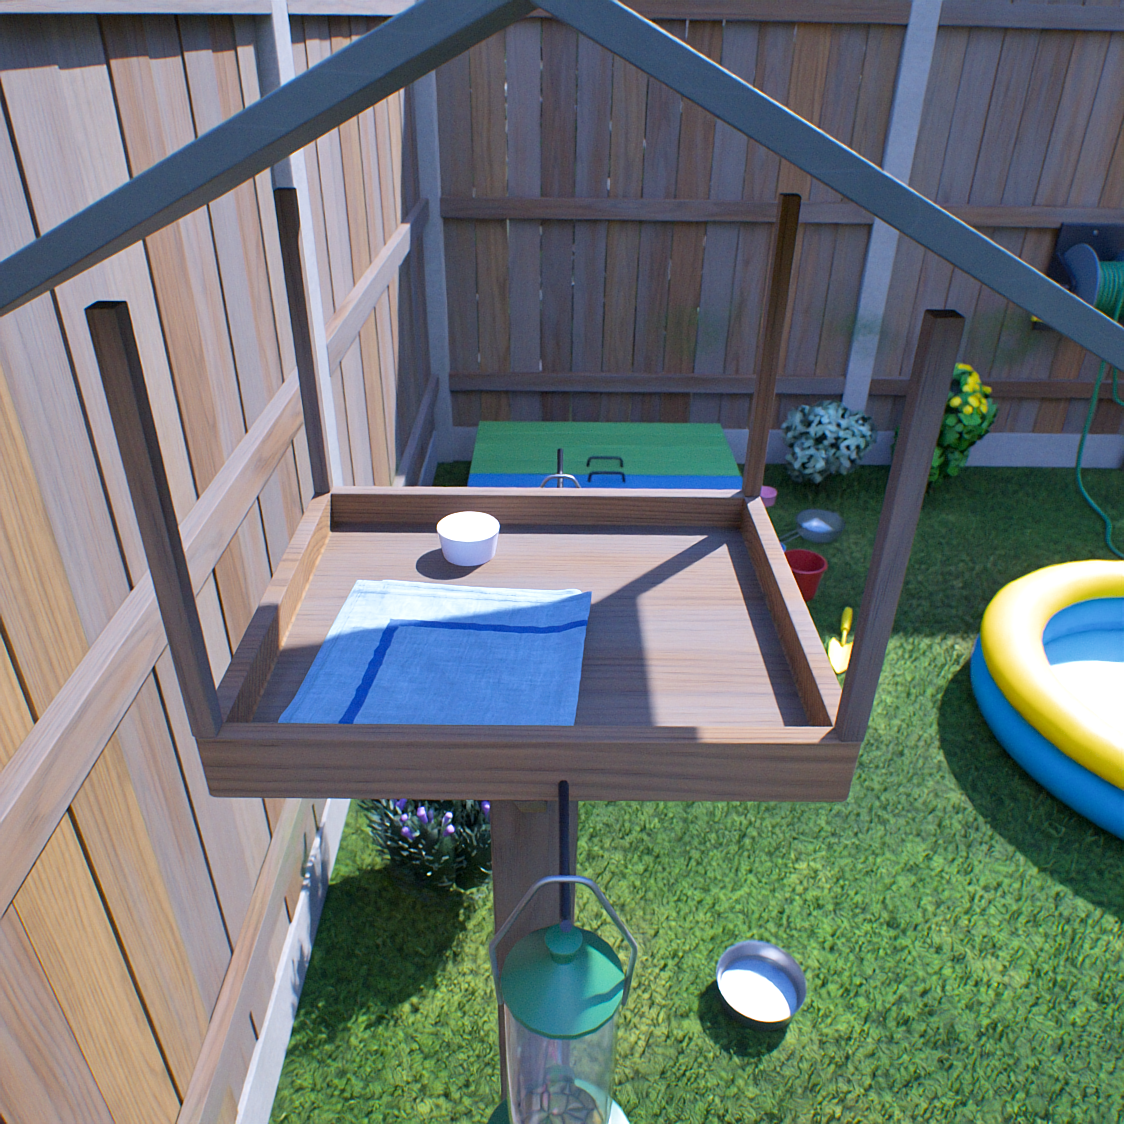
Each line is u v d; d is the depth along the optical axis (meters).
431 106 3.122
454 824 1.865
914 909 1.932
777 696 0.594
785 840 2.093
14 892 0.760
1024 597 2.555
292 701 0.578
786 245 0.670
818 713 0.557
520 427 3.498
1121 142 3.209
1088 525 3.422
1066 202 3.320
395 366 2.793
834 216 3.313
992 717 2.338
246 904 1.445
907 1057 1.653
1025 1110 1.568
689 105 3.152
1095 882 1.995
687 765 0.524
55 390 0.879
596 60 3.077
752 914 1.919
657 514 0.786
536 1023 0.479
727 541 0.768
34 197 0.832
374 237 2.441
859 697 0.499
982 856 2.057
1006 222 3.323
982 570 3.130
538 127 3.185
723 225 3.357
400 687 0.590
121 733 1.023
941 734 2.409
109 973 0.995
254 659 0.578
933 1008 1.723
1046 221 3.321
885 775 2.277
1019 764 2.264
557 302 3.506
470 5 0.288
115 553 1.006
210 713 0.504
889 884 1.988
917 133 3.170
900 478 0.430
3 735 0.799
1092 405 3.389
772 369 0.720
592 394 3.695
